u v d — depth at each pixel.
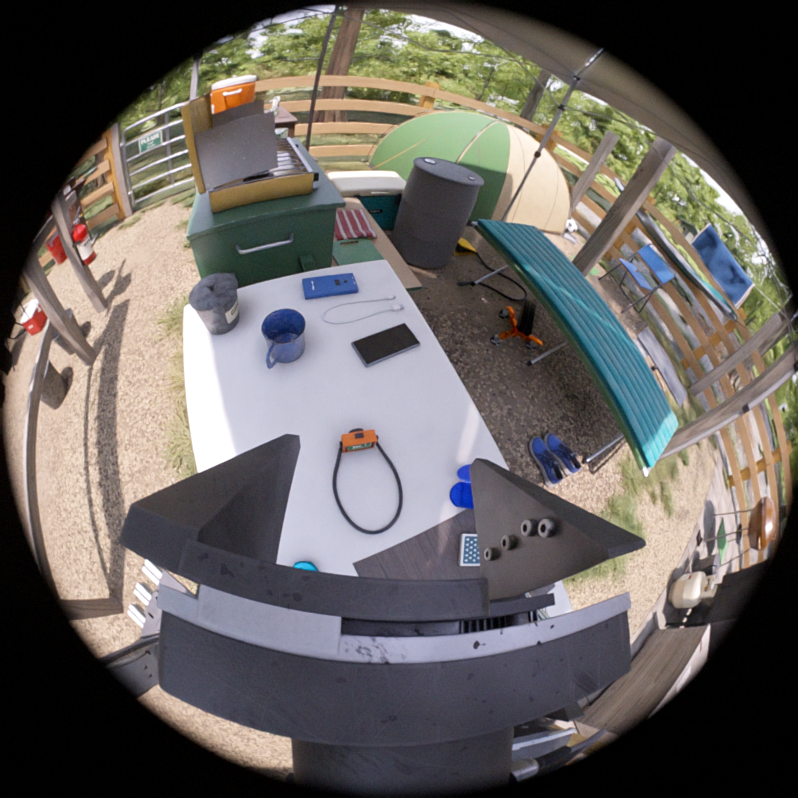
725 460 2.229
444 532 0.520
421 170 1.382
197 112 0.364
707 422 1.247
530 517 0.090
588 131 25.583
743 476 1.782
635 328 2.549
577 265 1.970
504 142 1.919
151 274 1.475
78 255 0.774
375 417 0.596
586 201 3.116
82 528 0.697
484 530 0.121
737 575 0.710
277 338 0.623
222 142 0.402
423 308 1.805
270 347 0.528
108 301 1.285
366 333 0.686
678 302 2.468
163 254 1.581
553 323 2.093
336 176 1.724
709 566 1.079
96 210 1.600
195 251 0.580
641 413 1.246
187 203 1.906
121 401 1.080
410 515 0.523
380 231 1.331
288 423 0.548
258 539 0.077
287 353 0.571
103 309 1.236
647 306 3.069
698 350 2.385
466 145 1.826
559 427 1.645
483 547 0.118
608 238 1.608
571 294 1.542
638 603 1.182
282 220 0.652
